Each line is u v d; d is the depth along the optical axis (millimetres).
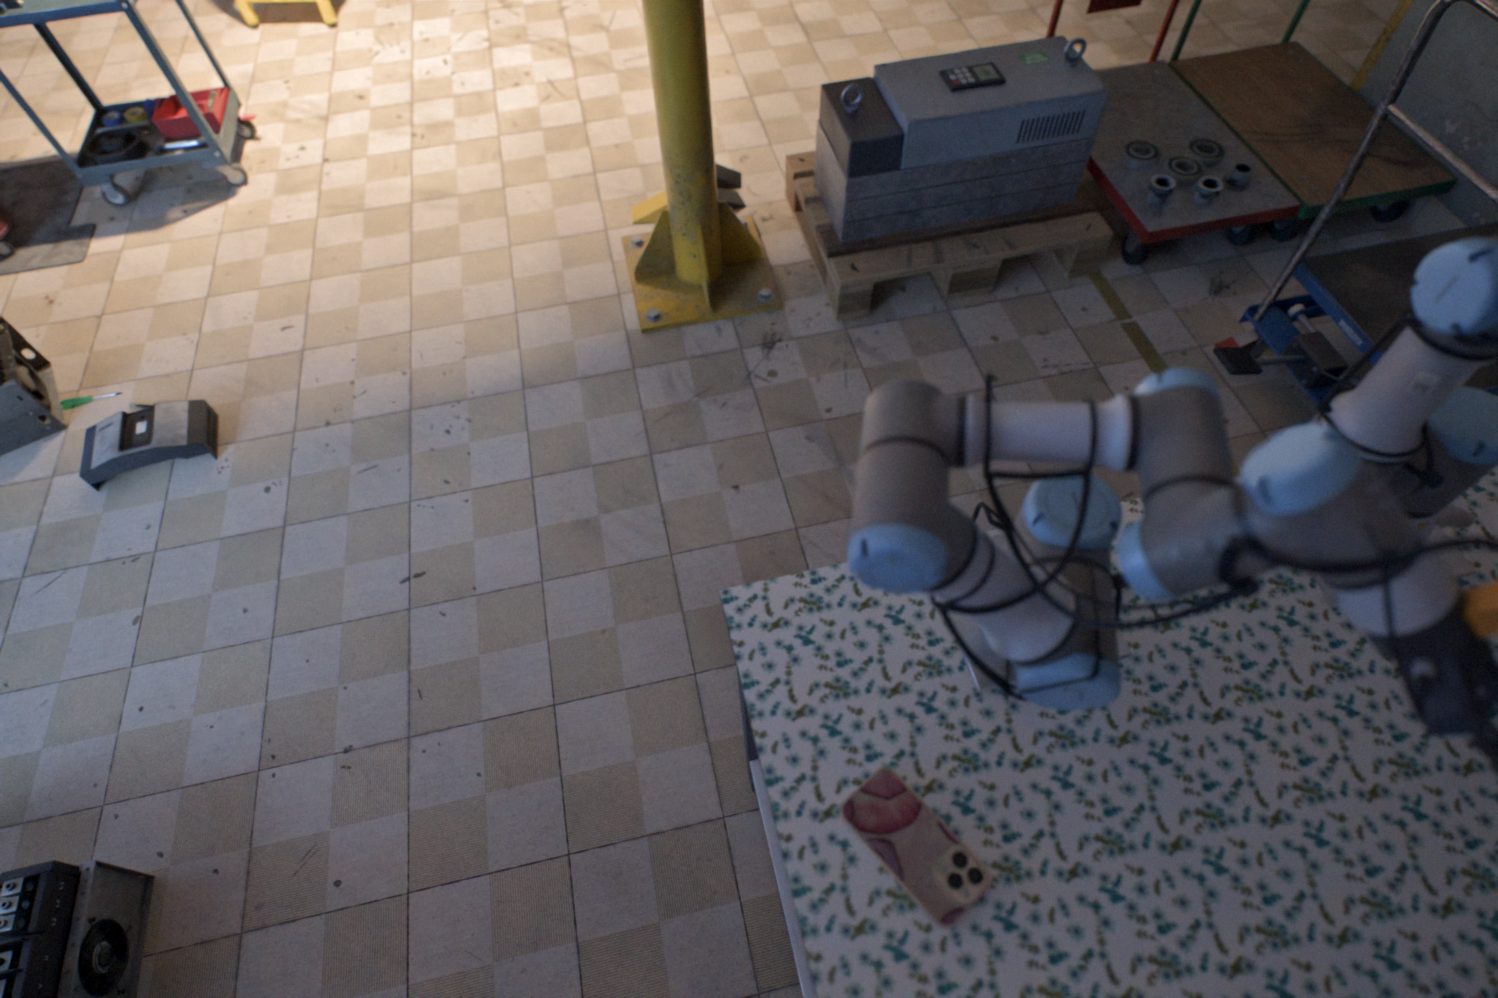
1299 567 514
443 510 2029
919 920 791
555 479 2070
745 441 2117
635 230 2595
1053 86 2116
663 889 1539
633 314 2387
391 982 1470
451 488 2065
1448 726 531
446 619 1864
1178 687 910
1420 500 890
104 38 3377
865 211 2241
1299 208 2286
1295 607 958
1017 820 838
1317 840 819
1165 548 581
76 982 1361
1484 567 978
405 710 1748
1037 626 704
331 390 2261
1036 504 794
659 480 2058
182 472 2121
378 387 2262
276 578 1938
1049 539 785
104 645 1856
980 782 860
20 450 2179
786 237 2553
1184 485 591
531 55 3195
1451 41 2273
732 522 1982
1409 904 785
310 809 1641
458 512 2024
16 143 2976
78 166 2630
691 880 1546
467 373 2280
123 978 1463
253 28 3374
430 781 1664
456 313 2413
